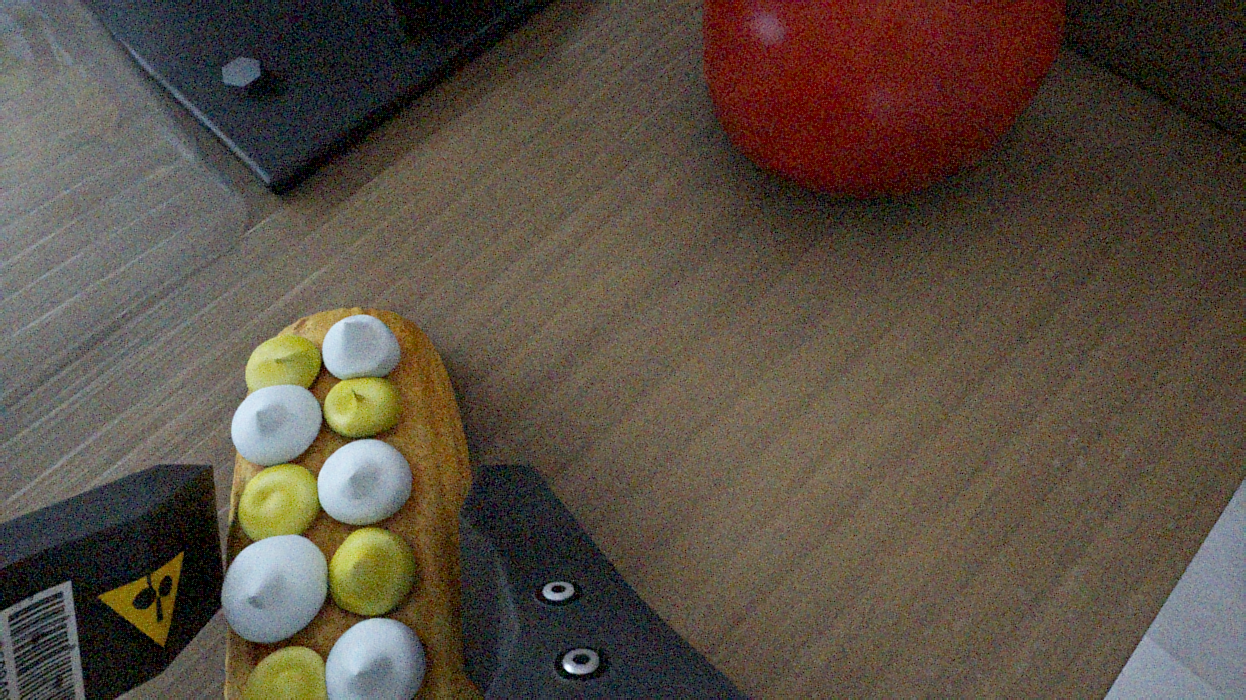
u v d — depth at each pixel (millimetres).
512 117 192
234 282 172
